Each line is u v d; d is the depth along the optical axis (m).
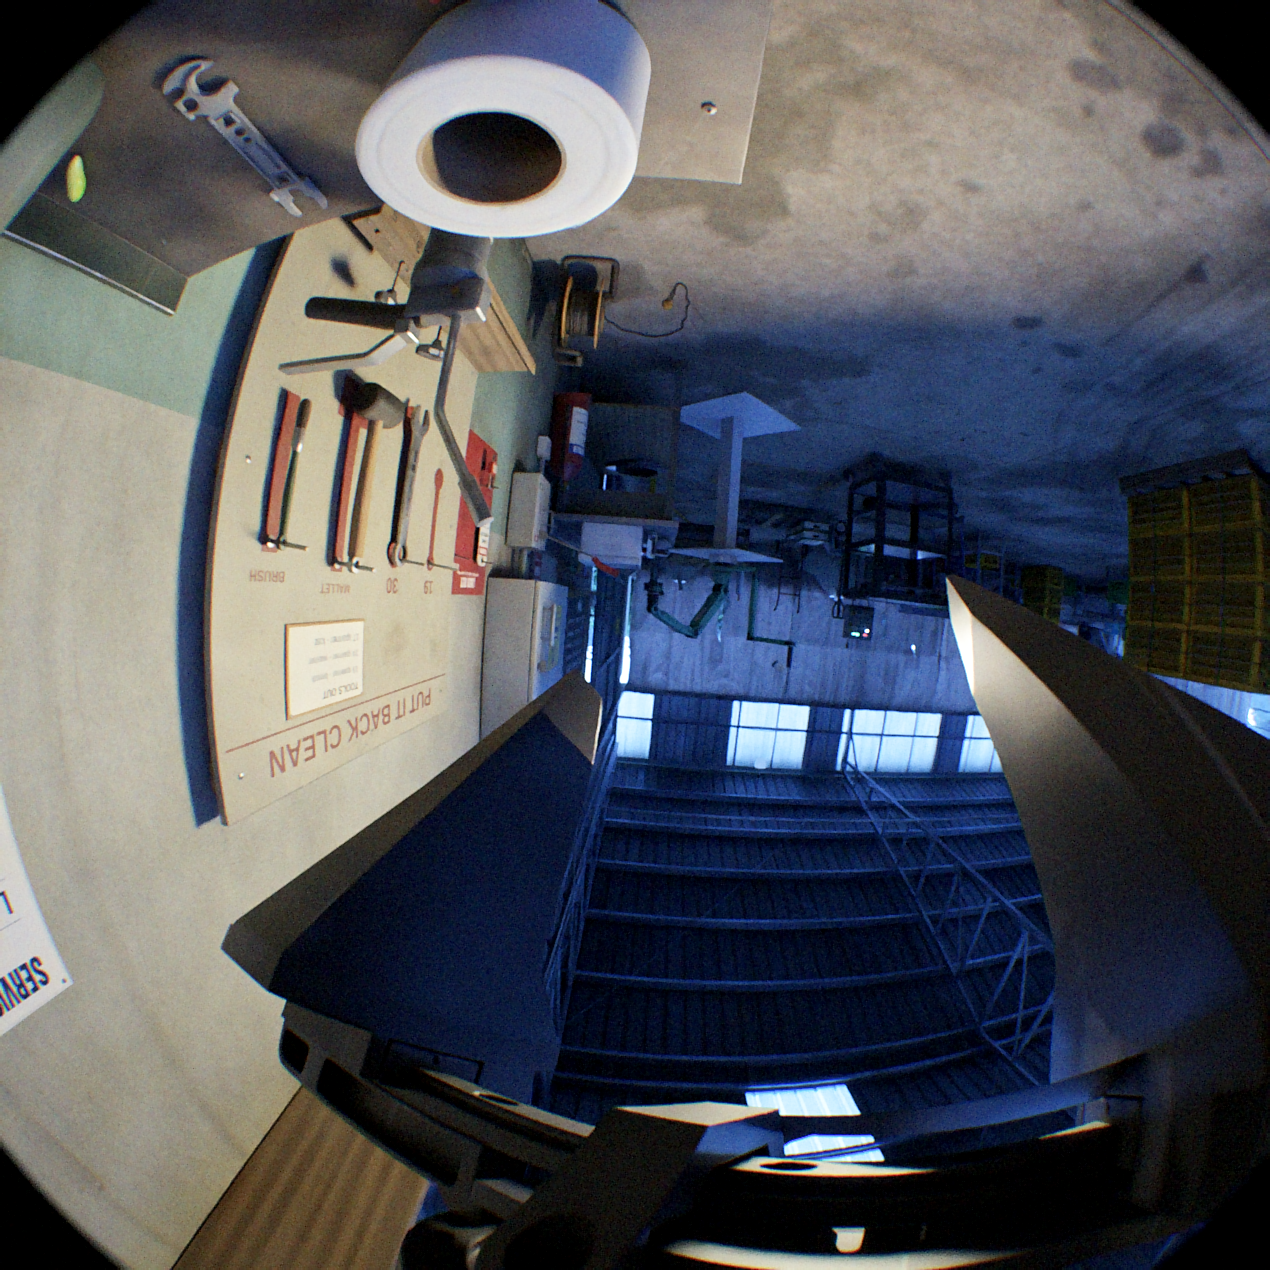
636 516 2.423
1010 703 0.052
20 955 0.128
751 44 0.136
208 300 0.355
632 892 6.238
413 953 0.060
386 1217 0.324
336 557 0.723
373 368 0.719
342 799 0.837
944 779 9.337
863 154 0.788
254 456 0.494
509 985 0.073
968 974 4.528
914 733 9.275
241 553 0.504
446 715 1.361
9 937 0.122
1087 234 0.699
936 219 0.953
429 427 0.980
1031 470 2.786
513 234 0.247
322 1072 0.055
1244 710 8.496
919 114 0.578
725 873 6.576
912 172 0.796
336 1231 0.257
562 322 1.515
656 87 0.185
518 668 1.632
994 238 0.929
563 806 0.092
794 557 8.946
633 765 9.553
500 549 1.719
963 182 0.757
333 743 0.753
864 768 9.431
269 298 0.427
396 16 0.091
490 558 1.625
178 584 0.433
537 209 0.222
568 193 0.208
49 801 0.231
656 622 9.151
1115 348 1.148
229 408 0.460
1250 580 1.263
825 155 0.832
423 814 0.068
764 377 2.383
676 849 7.187
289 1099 0.489
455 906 0.069
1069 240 0.768
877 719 9.320
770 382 2.434
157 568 0.395
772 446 3.524
